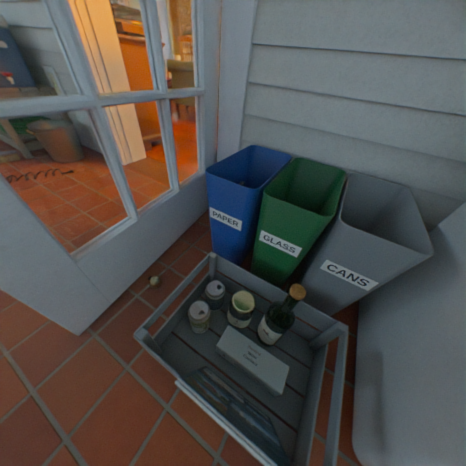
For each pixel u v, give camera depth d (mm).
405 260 380
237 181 777
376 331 510
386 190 614
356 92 538
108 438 415
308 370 538
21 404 442
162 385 490
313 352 575
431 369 323
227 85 699
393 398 367
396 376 384
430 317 372
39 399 452
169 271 753
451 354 304
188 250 845
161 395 476
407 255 372
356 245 418
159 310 450
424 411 303
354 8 460
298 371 534
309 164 695
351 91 542
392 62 477
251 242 783
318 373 482
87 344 543
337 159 660
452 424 261
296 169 726
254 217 599
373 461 358
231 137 812
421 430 294
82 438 412
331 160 670
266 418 430
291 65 583
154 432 428
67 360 512
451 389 282
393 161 585
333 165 684
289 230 496
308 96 607
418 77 468
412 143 537
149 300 657
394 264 398
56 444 402
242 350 501
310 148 686
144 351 543
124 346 547
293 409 473
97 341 551
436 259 426
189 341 566
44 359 508
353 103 560
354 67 516
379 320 520
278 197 690
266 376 463
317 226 444
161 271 749
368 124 566
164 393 479
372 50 478
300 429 437
